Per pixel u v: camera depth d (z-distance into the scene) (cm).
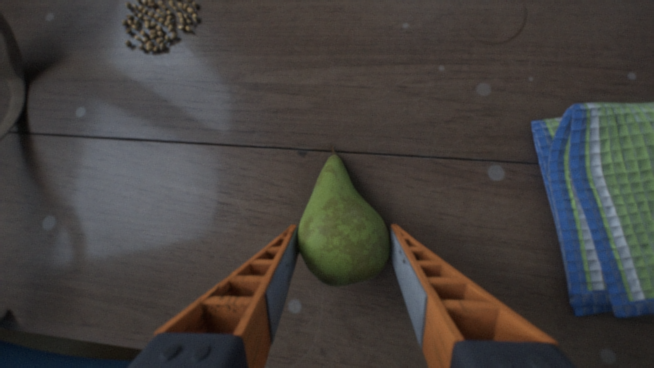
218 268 18.0
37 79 22.5
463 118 18.5
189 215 18.9
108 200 19.7
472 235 17.0
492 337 7.8
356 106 19.4
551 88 18.4
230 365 6.0
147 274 18.3
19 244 19.6
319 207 13.7
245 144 19.6
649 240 14.9
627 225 15.2
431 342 8.0
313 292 17.1
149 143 20.3
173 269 18.2
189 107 20.6
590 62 18.6
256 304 7.9
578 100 18.1
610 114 15.7
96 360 23.5
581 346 15.3
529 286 16.1
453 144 18.2
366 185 18.2
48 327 18.2
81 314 18.2
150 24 22.4
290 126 19.6
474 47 19.5
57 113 21.6
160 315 17.7
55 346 52.1
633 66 18.2
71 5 23.8
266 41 21.2
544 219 16.8
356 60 20.2
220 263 18.0
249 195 18.8
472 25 19.9
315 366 16.3
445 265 9.9
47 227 19.7
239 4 22.2
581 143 15.7
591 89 18.2
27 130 21.5
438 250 17.0
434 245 17.0
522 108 18.3
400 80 19.5
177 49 21.8
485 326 7.7
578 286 15.1
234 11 22.1
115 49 22.4
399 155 18.6
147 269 18.4
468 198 17.4
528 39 19.3
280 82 20.4
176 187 19.4
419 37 20.1
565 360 5.8
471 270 16.6
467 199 17.4
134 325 17.7
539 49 19.1
